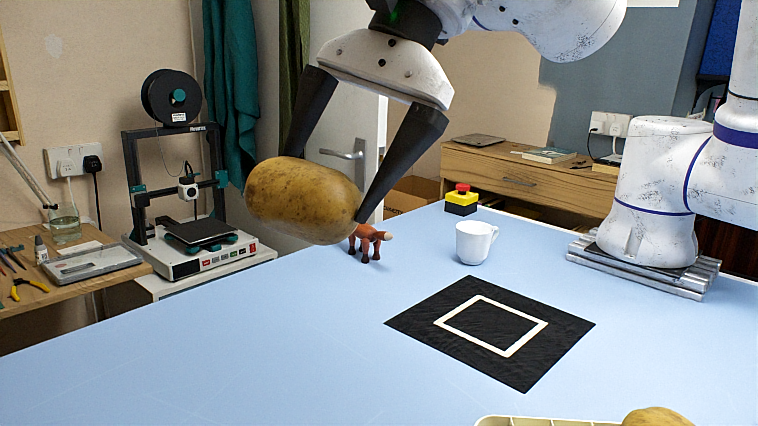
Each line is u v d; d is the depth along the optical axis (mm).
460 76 2509
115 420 676
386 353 833
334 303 976
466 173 2257
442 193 2396
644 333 919
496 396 745
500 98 2393
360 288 1036
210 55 1653
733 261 2109
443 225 1386
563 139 2236
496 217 1461
